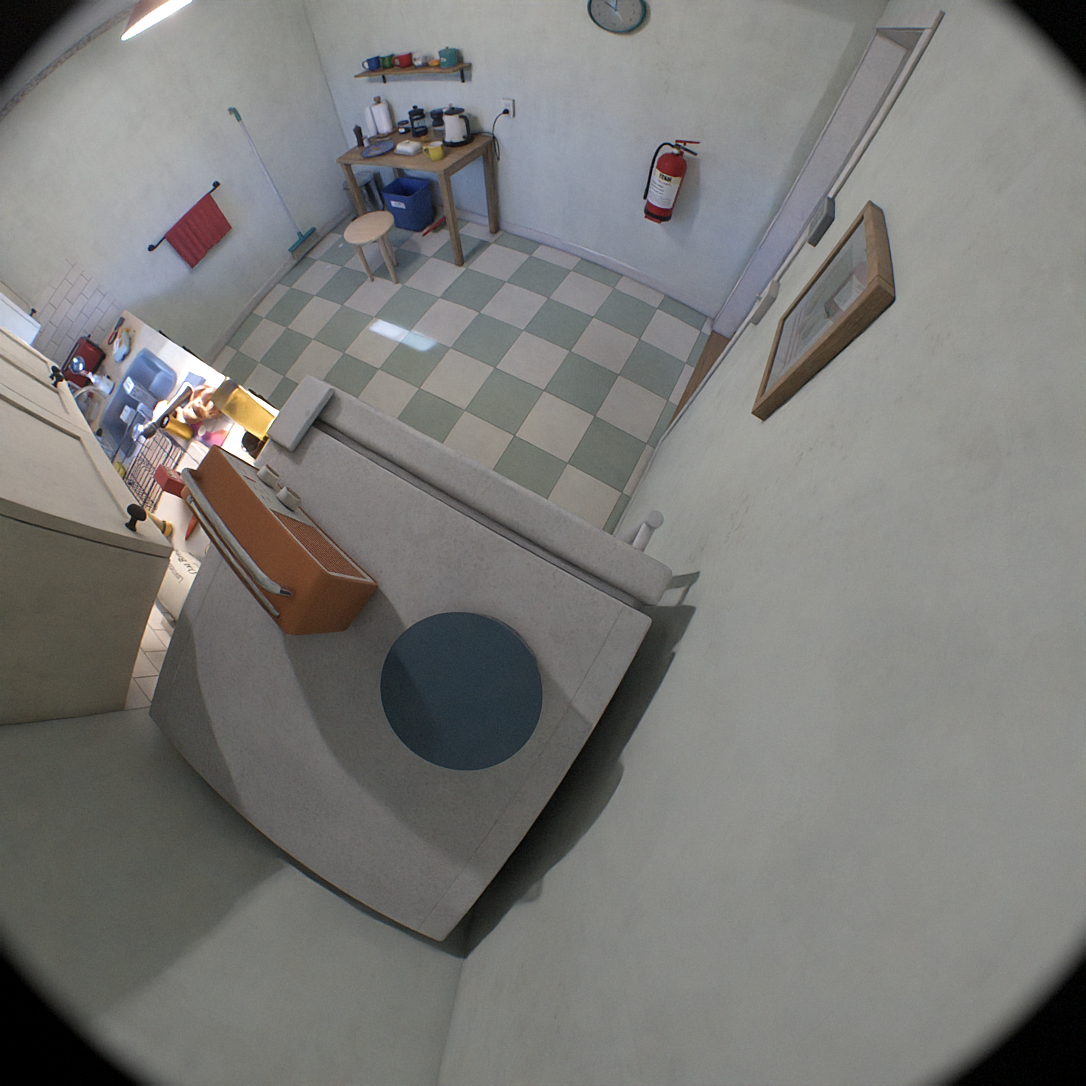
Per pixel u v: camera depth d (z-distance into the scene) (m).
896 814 0.088
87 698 0.276
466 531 0.439
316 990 0.171
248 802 0.348
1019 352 0.096
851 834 0.103
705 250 1.812
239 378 2.080
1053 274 0.058
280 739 0.375
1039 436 0.082
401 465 0.464
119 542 0.314
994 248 0.107
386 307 2.199
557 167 1.712
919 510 0.165
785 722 0.199
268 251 2.015
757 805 0.173
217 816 0.341
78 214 0.584
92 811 0.166
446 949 0.340
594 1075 0.066
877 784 0.108
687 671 0.382
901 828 0.081
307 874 0.356
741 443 0.603
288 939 0.225
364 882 0.335
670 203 1.527
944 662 0.109
